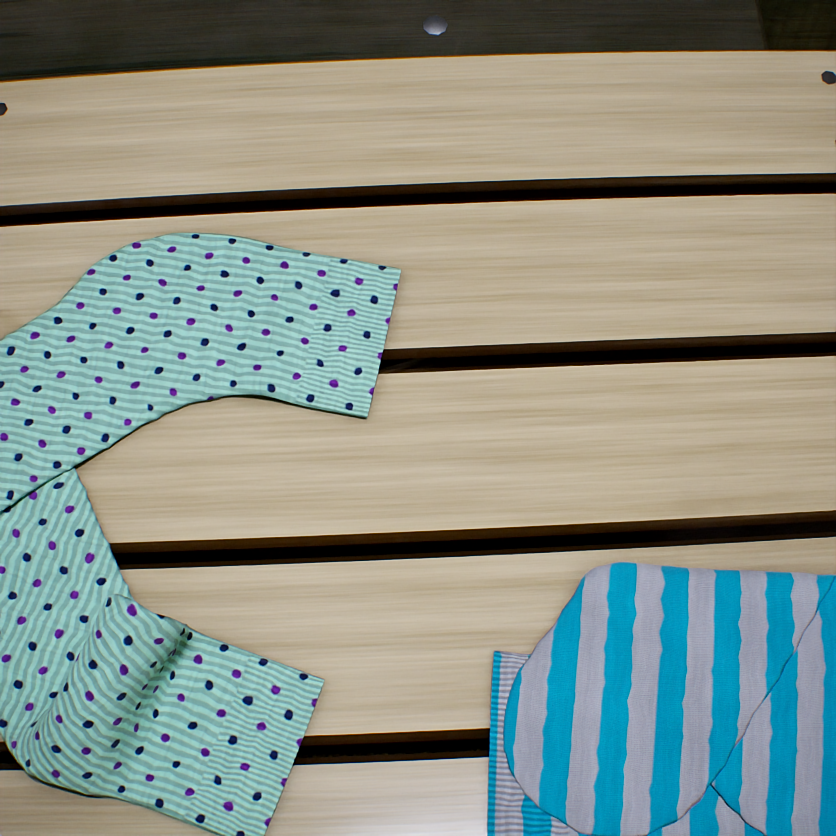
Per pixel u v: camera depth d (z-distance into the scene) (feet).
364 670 1.908
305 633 1.928
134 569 1.962
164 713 1.872
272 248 2.133
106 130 2.236
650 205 2.177
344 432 2.038
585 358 2.120
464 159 2.211
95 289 2.109
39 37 3.505
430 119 2.239
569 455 2.023
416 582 1.955
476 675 1.905
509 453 2.025
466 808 1.836
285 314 2.087
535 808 1.815
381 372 2.078
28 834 1.819
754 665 1.860
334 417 2.047
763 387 2.063
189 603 1.944
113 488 2.006
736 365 2.076
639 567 1.918
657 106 2.249
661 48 3.481
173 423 2.044
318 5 3.533
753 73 2.276
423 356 2.093
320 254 2.138
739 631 1.884
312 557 2.036
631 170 2.203
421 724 1.880
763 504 1.994
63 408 2.034
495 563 1.964
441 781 1.849
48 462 1.991
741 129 2.234
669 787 1.812
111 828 1.824
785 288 2.123
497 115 2.242
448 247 2.150
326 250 2.148
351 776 1.852
